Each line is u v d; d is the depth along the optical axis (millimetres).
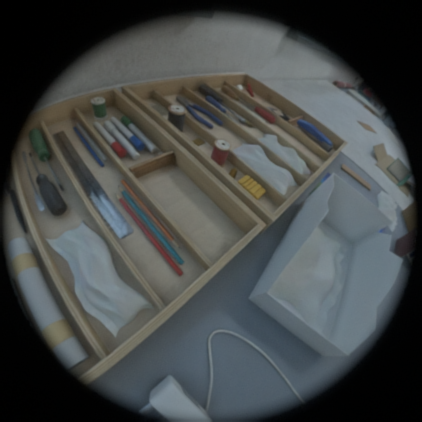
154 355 208
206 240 303
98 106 374
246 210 299
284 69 917
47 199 249
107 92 404
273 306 242
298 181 439
